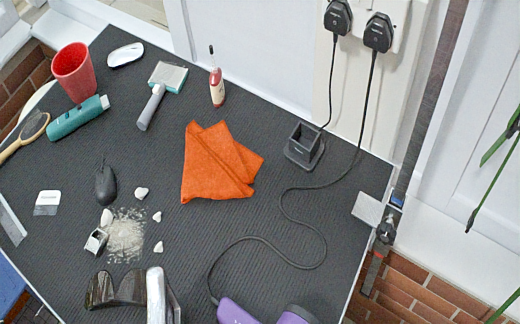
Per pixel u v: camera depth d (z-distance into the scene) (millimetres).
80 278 727
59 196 825
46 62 1659
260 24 974
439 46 450
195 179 802
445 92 777
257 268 715
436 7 681
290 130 873
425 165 933
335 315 660
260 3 930
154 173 841
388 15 573
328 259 713
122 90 982
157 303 546
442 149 849
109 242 764
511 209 847
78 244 766
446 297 984
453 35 431
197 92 957
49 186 845
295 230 748
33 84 1636
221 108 924
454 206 934
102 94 981
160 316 537
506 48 627
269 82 1092
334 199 776
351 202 769
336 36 631
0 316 1225
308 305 674
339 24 606
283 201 783
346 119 816
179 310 642
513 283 854
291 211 770
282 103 1109
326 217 757
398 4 552
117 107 953
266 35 985
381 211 747
